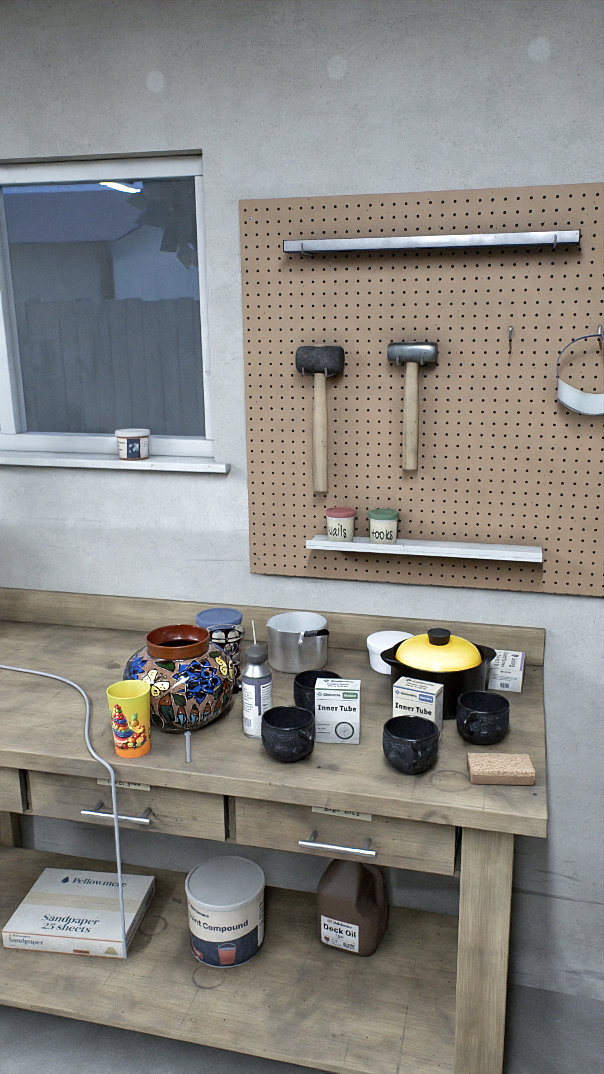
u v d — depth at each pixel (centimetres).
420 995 194.3
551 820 213.2
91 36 192.5
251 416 203.3
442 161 181.2
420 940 210.8
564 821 212.4
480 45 174.1
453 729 171.7
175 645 183.9
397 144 182.5
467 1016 161.3
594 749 205.8
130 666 170.3
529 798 147.6
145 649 173.8
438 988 196.2
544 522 192.7
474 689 175.1
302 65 183.2
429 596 206.2
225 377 204.8
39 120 200.2
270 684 167.9
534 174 177.5
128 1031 214.3
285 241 183.6
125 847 248.0
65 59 195.2
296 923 216.9
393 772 156.0
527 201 177.0
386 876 229.0
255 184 191.7
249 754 162.9
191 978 199.8
